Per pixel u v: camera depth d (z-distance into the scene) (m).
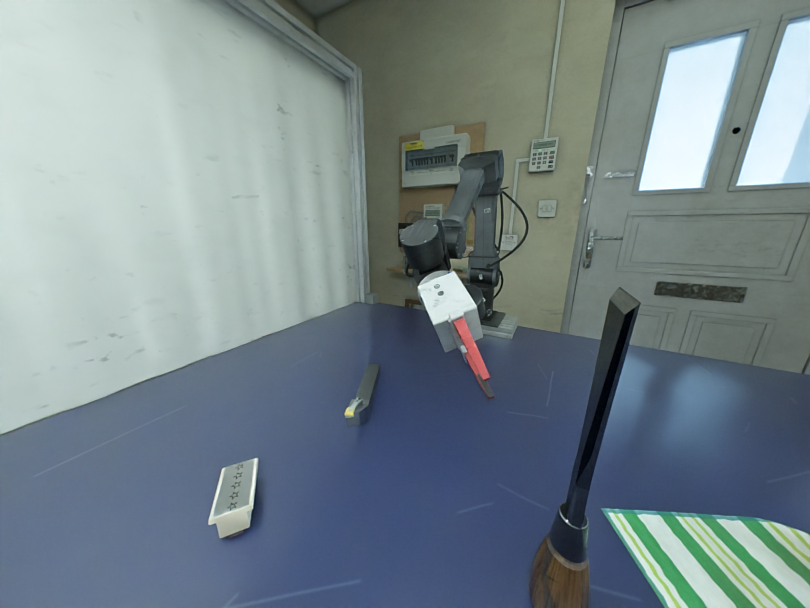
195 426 0.412
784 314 1.206
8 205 0.379
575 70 1.250
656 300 1.401
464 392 0.493
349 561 0.247
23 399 0.415
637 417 0.431
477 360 0.282
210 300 0.614
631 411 0.445
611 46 1.262
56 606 0.221
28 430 0.406
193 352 0.602
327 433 0.397
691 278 1.320
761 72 1.087
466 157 0.603
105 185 0.455
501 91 1.405
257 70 0.639
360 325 0.819
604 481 0.324
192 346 0.599
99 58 0.435
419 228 0.395
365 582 0.233
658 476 0.331
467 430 0.402
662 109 1.245
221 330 0.642
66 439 0.389
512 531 0.271
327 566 0.244
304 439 0.386
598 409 0.160
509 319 0.785
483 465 0.344
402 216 1.828
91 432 0.401
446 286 0.365
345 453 0.362
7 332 0.395
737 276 1.242
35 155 0.393
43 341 0.421
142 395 0.487
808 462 0.353
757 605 0.220
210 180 0.586
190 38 0.529
